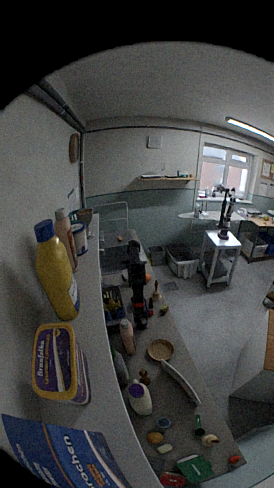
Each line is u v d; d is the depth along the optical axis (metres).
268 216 3.291
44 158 0.486
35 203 0.492
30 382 0.275
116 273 1.520
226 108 0.988
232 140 2.193
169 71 0.366
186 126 1.890
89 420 0.271
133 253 0.959
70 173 1.095
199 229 3.230
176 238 3.198
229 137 2.144
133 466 0.191
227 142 2.209
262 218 3.157
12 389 0.184
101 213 2.443
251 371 1.258
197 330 2.201
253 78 0.270
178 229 3.092
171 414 0.718
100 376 0.370
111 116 1.416
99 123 1.486
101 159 1.899
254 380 1.174
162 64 0.273
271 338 1.224
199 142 2.131
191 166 2.394
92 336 0.456
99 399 0.321
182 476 0.375
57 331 0.325
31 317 0.414
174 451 0.539
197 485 0.327
